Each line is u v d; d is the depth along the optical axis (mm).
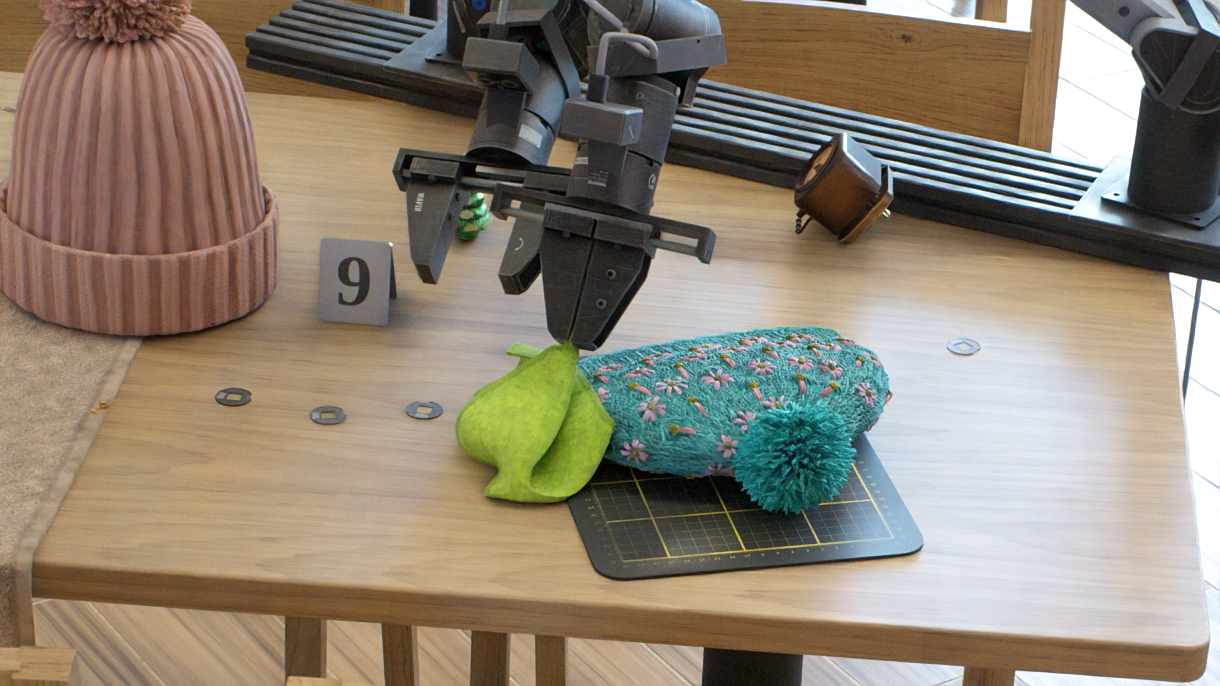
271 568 1970
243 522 2014
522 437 2060
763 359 2118
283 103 2571
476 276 2334
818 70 2804
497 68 2184
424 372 2202
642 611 1966
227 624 3274
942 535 2067
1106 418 2222
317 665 2636
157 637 3244
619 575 1989
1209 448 3759
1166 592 2028
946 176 2477
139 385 2155
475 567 1989
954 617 1983
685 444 2061
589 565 2002
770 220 2455
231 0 2774
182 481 2051
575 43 2276
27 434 2079
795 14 2776
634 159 2082
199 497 2036
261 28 2621
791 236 2434
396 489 2064
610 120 2023
